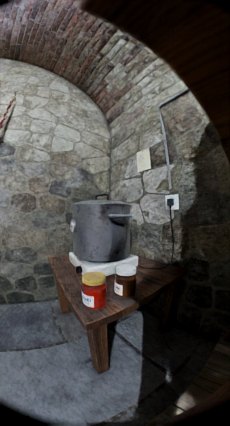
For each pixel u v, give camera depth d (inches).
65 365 10.78
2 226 27.09
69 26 14.42
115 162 45.89
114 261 22.22
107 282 19.36
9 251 27.55
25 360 9.09
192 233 22.86
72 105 40.43
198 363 8.76
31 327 18.69
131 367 11.33
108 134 49.30
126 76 31.00
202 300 18.36
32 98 31.16
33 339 15.22
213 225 19.47
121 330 22.04
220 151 18.07
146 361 12.41
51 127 36.03
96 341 10.88
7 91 25.23
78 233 21.95
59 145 37.68
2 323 16.13
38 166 33.94
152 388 6.11
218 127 3.36
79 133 41.99
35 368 8.15
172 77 23.23
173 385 5.78
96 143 45.93
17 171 30.31
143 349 15.65
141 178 35.52
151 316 26.47
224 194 17.94
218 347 8.27
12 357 8.44
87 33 17.93
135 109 37.01
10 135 28.34
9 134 28.13
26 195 31.73
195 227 22.57
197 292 19.70
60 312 27.12
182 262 24.00
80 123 42.22
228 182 17.28
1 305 22.35
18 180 30.42
